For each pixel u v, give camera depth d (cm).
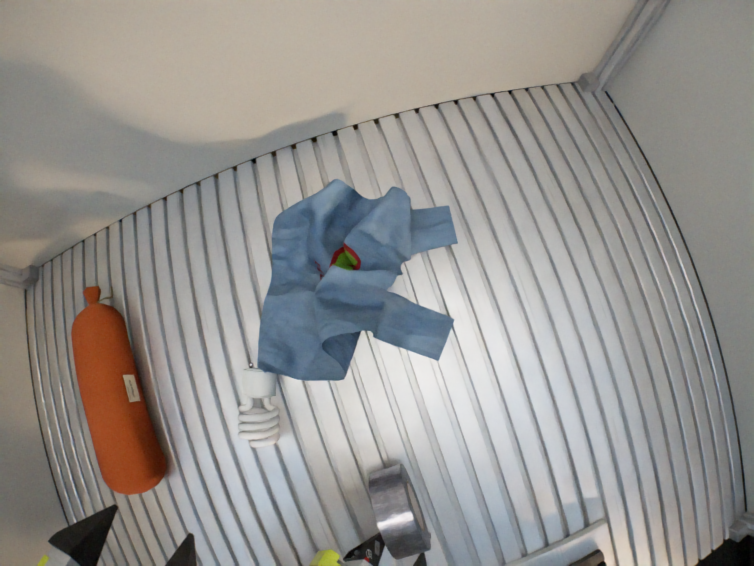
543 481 42.0
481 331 45.8
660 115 44.5
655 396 45.2
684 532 40.0
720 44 28.3
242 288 46.0
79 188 36.1
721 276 42.8
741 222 36.4
